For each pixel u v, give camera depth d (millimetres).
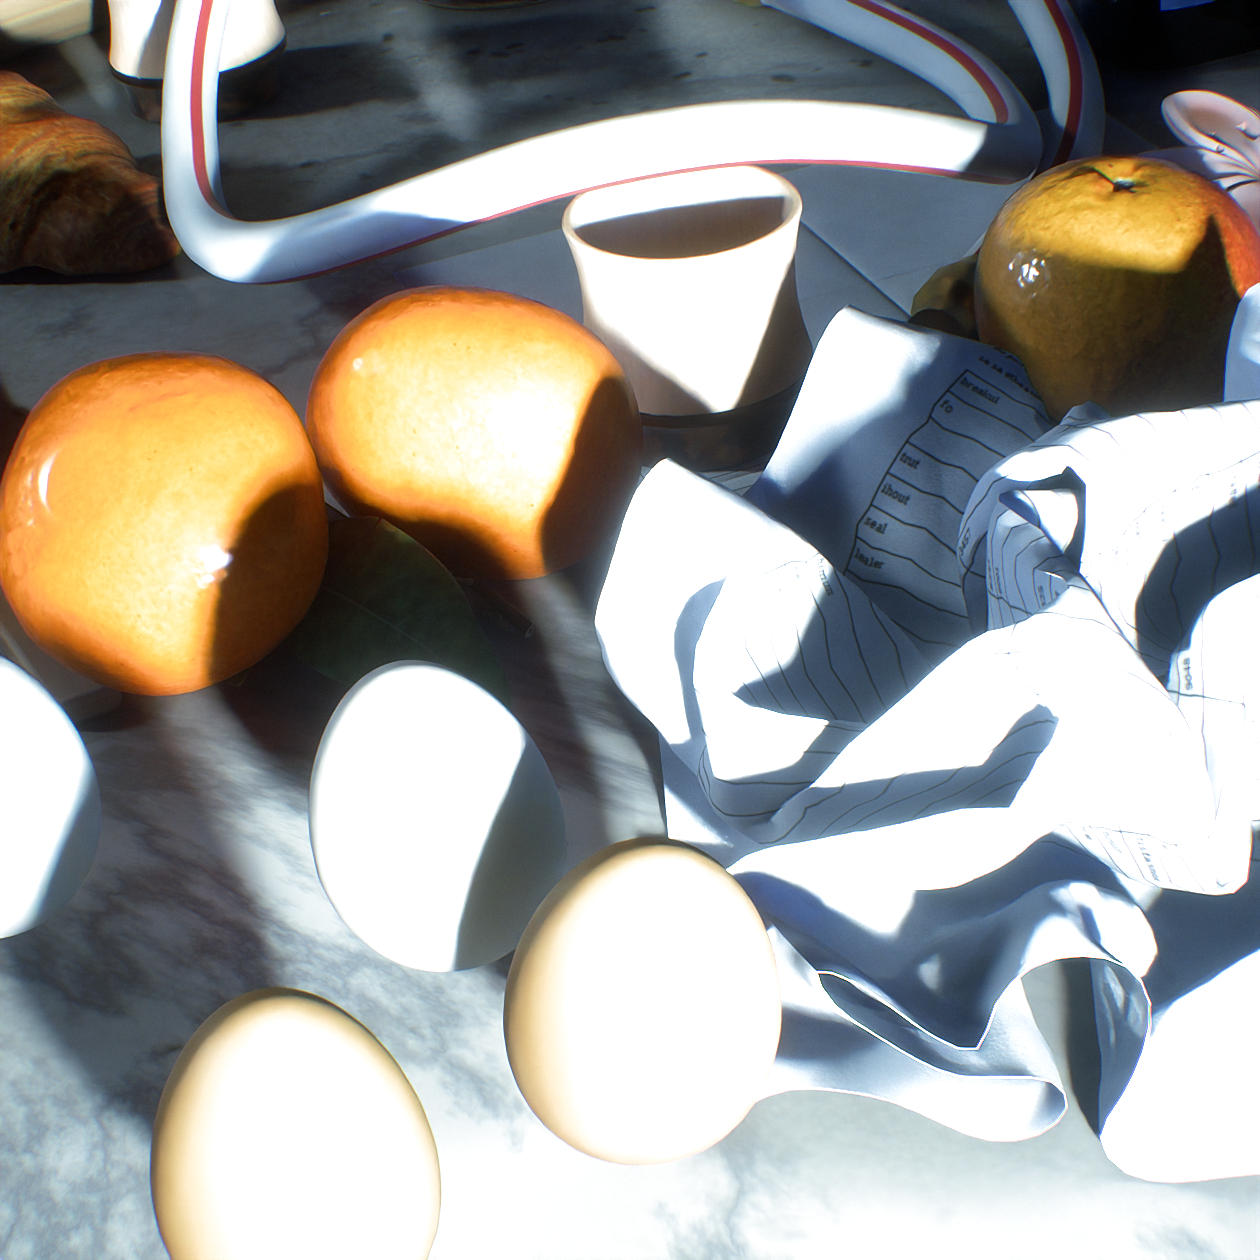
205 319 776
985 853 485
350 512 636
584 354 608
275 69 898
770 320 669
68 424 594
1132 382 649
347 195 834
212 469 582
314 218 703
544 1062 438
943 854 486
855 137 689
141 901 566
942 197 794
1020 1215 473
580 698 610
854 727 518
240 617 587
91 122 813
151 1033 533
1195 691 516
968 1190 479
